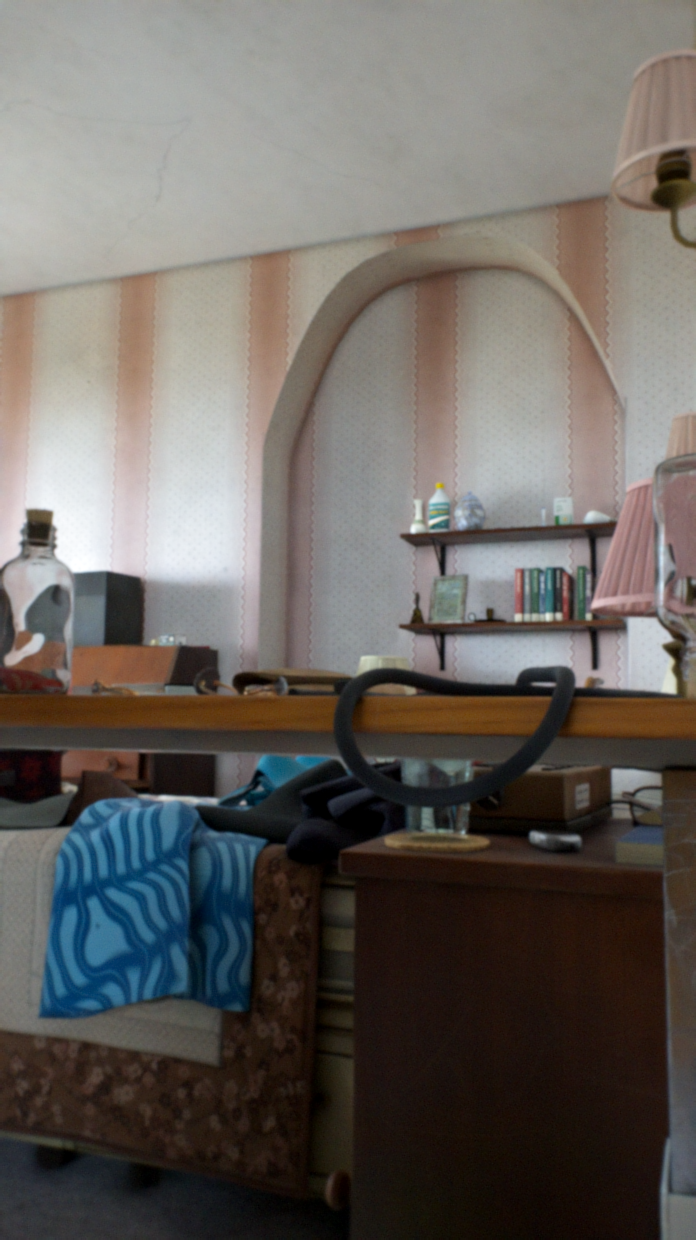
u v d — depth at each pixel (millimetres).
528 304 3872
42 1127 1525
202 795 3700
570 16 2631
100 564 4104
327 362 4137
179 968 1383
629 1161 791
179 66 2852
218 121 3108
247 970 1411
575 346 3789
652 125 1134
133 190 3522
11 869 1595
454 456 3915
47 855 1585
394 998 870
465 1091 841
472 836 960
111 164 3360
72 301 4294
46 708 471
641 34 2697
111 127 3150
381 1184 858
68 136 3203
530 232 3597
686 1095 510
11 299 4414
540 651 3716
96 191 3533
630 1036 800
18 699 478
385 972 876
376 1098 867
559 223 3562
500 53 2777
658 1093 788
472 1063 841
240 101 3007
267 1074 1388
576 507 3724
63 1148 1603
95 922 1469
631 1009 802
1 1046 1566
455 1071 846
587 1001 814
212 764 3780
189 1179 1576
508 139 3182
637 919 807
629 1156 791
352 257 3840
